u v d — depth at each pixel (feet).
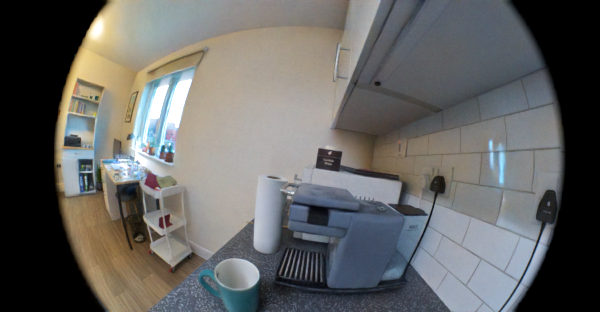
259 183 1.228
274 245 1.228
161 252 2.271
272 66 3.304
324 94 3.222
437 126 1.153
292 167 3.241
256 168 3.286
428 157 1.285
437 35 0.365
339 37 3.219
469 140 0.710
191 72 3.990
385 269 0.744
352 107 1.734
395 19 0.403
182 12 1.753
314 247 1.453
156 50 2.957
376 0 0.370
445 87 0.729
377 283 0.741
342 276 0.754
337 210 0.794
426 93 0.929
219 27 3.028
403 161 1.829
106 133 2.612
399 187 1.472
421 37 0.413
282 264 0.928
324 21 2.988
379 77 0.908
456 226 0.697
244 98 3.330
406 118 1.616
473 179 0.635
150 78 3.645
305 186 1.020
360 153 3.164
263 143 3.284
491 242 0.302
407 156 1.739
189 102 3.450
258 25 3.232
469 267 0.390
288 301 0.666
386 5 0.344
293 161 3.241
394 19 0.406
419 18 0.310
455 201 0.791
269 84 3.298
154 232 3.060
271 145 3.273
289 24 3.231
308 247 1.438
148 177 2.246
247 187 3.294
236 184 3.311
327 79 3.223
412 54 0.593
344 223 0.761
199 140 3.396
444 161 1.020
